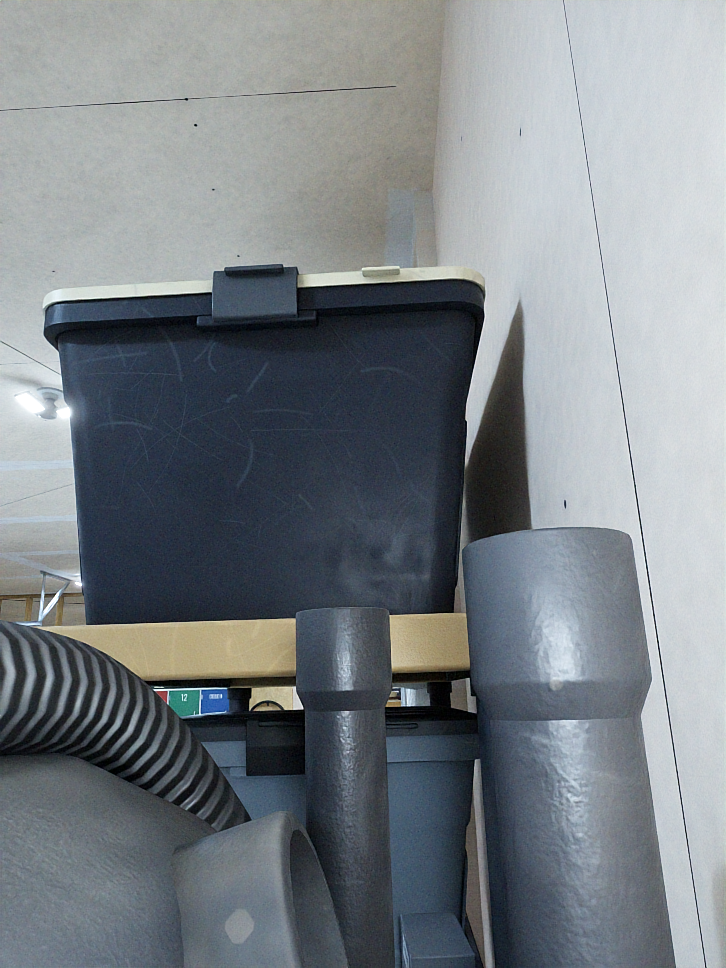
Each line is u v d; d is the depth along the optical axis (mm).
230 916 136
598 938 138
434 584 702
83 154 1745
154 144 1720
